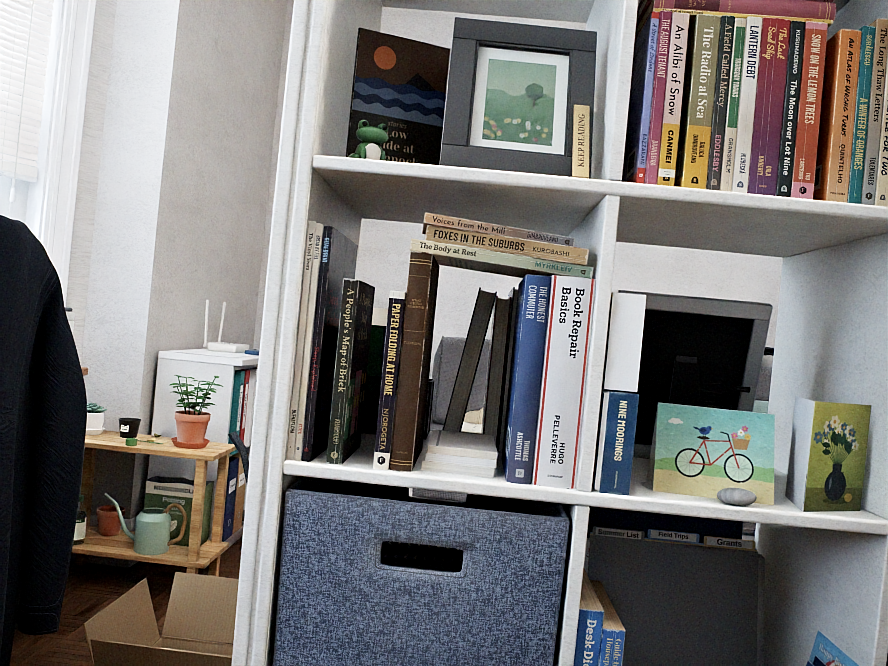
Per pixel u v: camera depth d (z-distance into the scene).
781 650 1.068
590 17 1.164
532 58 0.927
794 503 0.884
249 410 2.826
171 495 2.422
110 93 2.549
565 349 0.852
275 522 0.855
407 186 0.913
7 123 2.337
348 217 1.117
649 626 1.129
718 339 1.078
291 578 0.862
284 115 0.852
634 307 0.848
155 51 2.542
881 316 0.890
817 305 1.066
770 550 1.143
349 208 1.118
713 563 1.148
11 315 1.122
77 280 2.523
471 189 0.893
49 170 2.405
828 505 0.859
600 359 0.843
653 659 1.118
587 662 0.852
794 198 0.833
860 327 0.938
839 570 0.929
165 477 2.507
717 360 1.087
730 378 1.092
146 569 2.538
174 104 2.588
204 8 2.758
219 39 2.938
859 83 0.838
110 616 1.408
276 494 0.854
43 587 1.268
